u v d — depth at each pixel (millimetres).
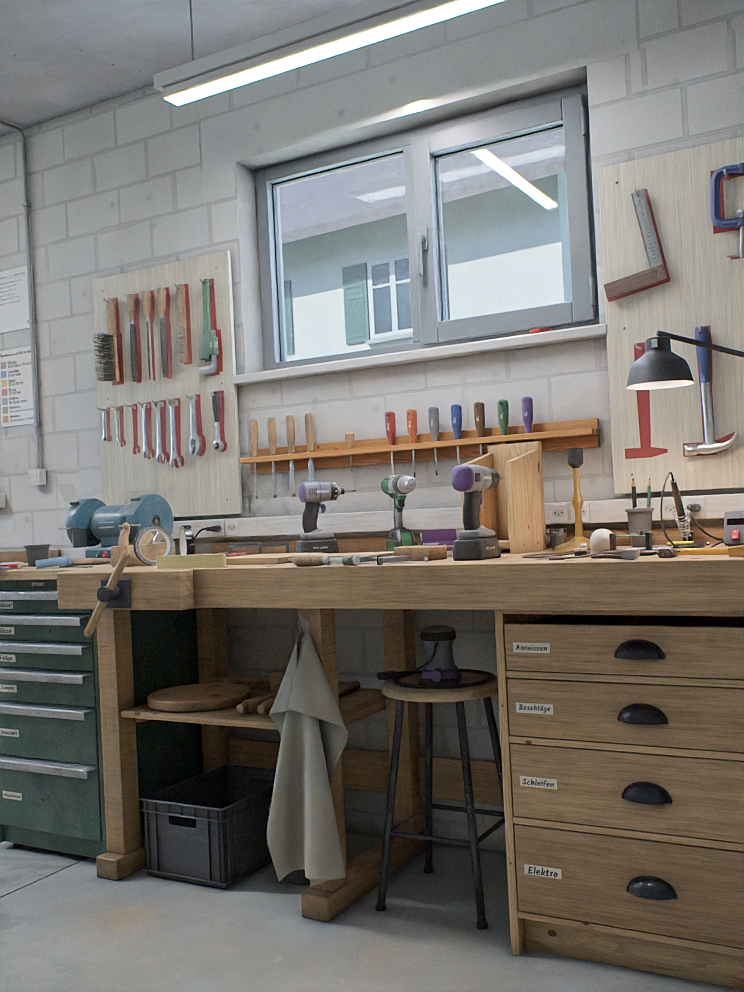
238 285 3266
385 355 2947
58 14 2937
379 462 2985
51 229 3696
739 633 1926
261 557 2576
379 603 2239
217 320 3268
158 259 3438
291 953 2235
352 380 3053
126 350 3472
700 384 2500
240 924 2409
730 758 1940
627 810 2041
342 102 3054
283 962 2192
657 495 2592
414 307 3057
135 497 3461
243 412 3265
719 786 1949
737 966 1977
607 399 2655
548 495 2742
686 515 2263
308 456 3047
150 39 3116
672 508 2518
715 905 1956
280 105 3170
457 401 2875
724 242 2466
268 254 3330
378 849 2723
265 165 3312
